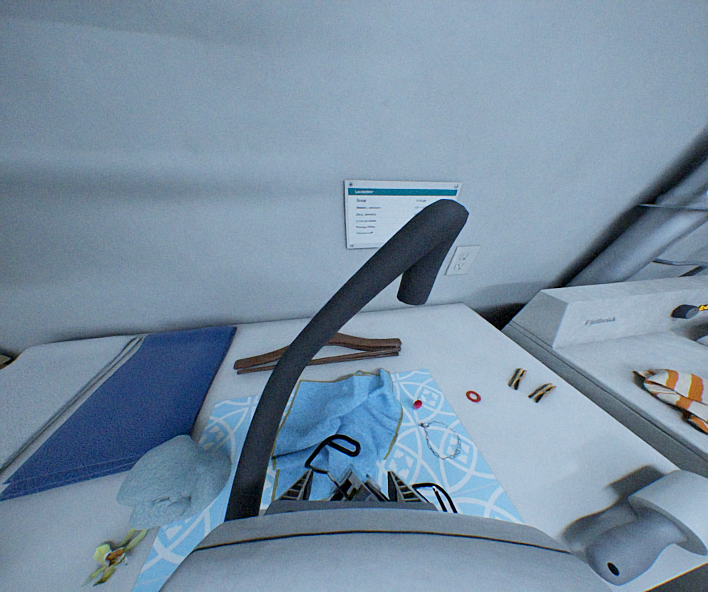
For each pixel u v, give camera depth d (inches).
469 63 10.54
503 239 20.13
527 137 13.65
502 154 14.17
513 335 22.40
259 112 10.47
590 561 7.73
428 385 15.50
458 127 12.52
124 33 8.13
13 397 13.63
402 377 16.12
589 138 14.43
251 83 9.70
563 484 10.42
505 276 24.70
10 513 9.26
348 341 18.69
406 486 5.94
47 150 10.11
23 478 9.82
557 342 18.36
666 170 17.60
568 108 12.83
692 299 19.99
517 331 21.84
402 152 12.97
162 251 14.88
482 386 15.56
